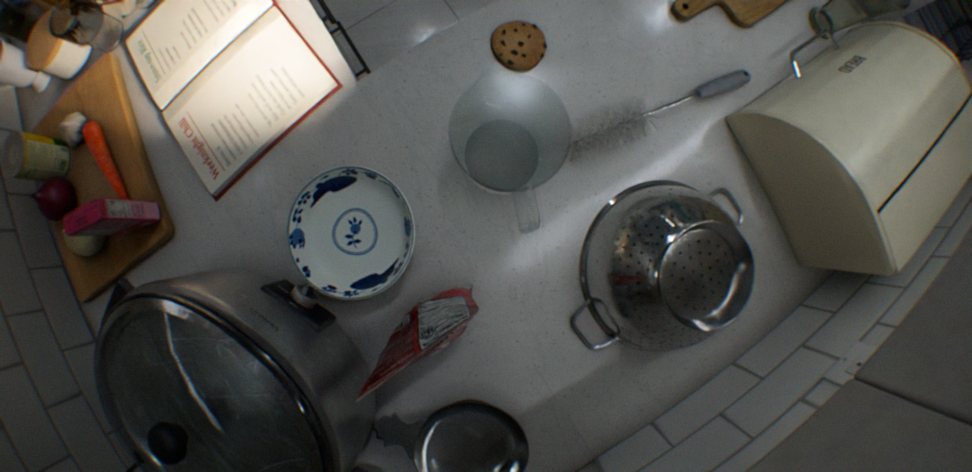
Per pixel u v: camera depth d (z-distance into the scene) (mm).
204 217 537
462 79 538
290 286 497
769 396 420
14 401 336
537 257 536
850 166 365
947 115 358
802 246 506
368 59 1456
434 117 537
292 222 470
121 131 515
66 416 406
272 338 368
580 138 501
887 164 359
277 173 537
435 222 537
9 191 466
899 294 384
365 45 1456
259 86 523
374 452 534
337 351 455
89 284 514
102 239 494
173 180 537
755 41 538
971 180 403
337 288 478
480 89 538
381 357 412
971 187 394
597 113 538
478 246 536
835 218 416
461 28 538
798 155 431
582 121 507
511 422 496
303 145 537
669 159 537
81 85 516
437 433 511
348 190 493
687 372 535
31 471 306
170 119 522
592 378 535
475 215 537
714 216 443
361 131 537
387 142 537
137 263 534
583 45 538
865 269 397
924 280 361
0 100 489
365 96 538
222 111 523
